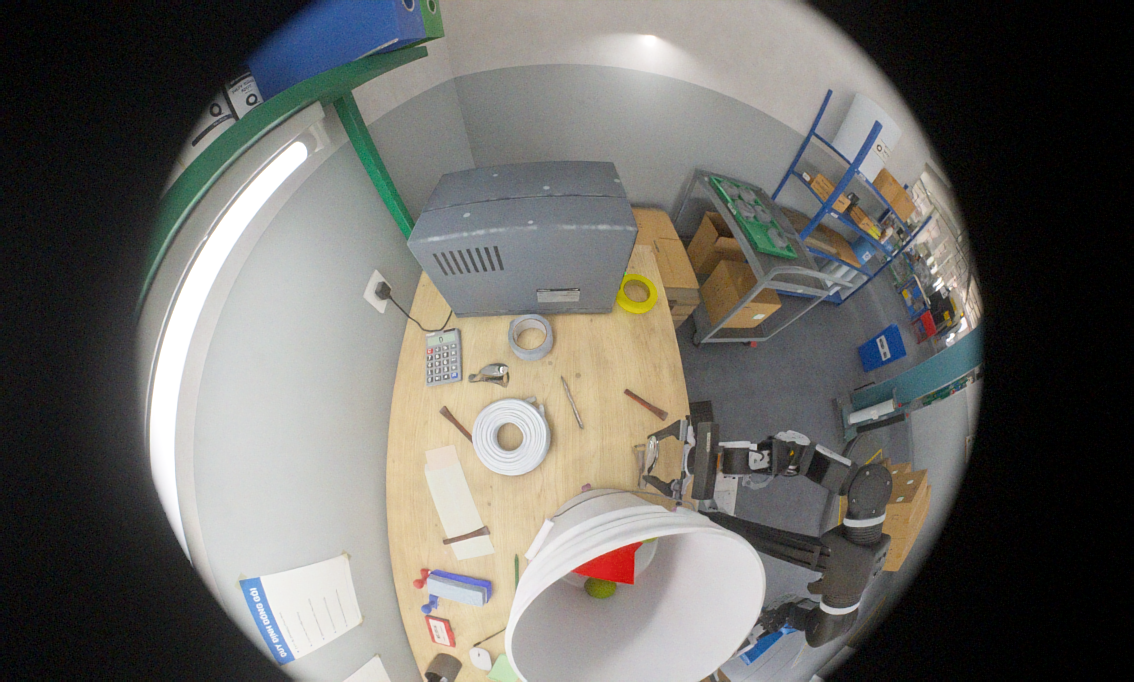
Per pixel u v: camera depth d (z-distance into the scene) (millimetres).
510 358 621
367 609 238
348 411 418
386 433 549
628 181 1325
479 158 1144
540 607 251
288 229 231
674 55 527
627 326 652
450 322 665
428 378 580
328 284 362
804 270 586
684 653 129
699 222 1582
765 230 887
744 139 870
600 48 561
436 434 544
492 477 507
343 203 359
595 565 335
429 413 564
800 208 1190
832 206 753
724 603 166
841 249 1093
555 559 193
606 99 832
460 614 347
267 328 216
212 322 102
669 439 533
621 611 291
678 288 1183
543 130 1014
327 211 318
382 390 555
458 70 620
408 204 629
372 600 271
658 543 422
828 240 1134
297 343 287
